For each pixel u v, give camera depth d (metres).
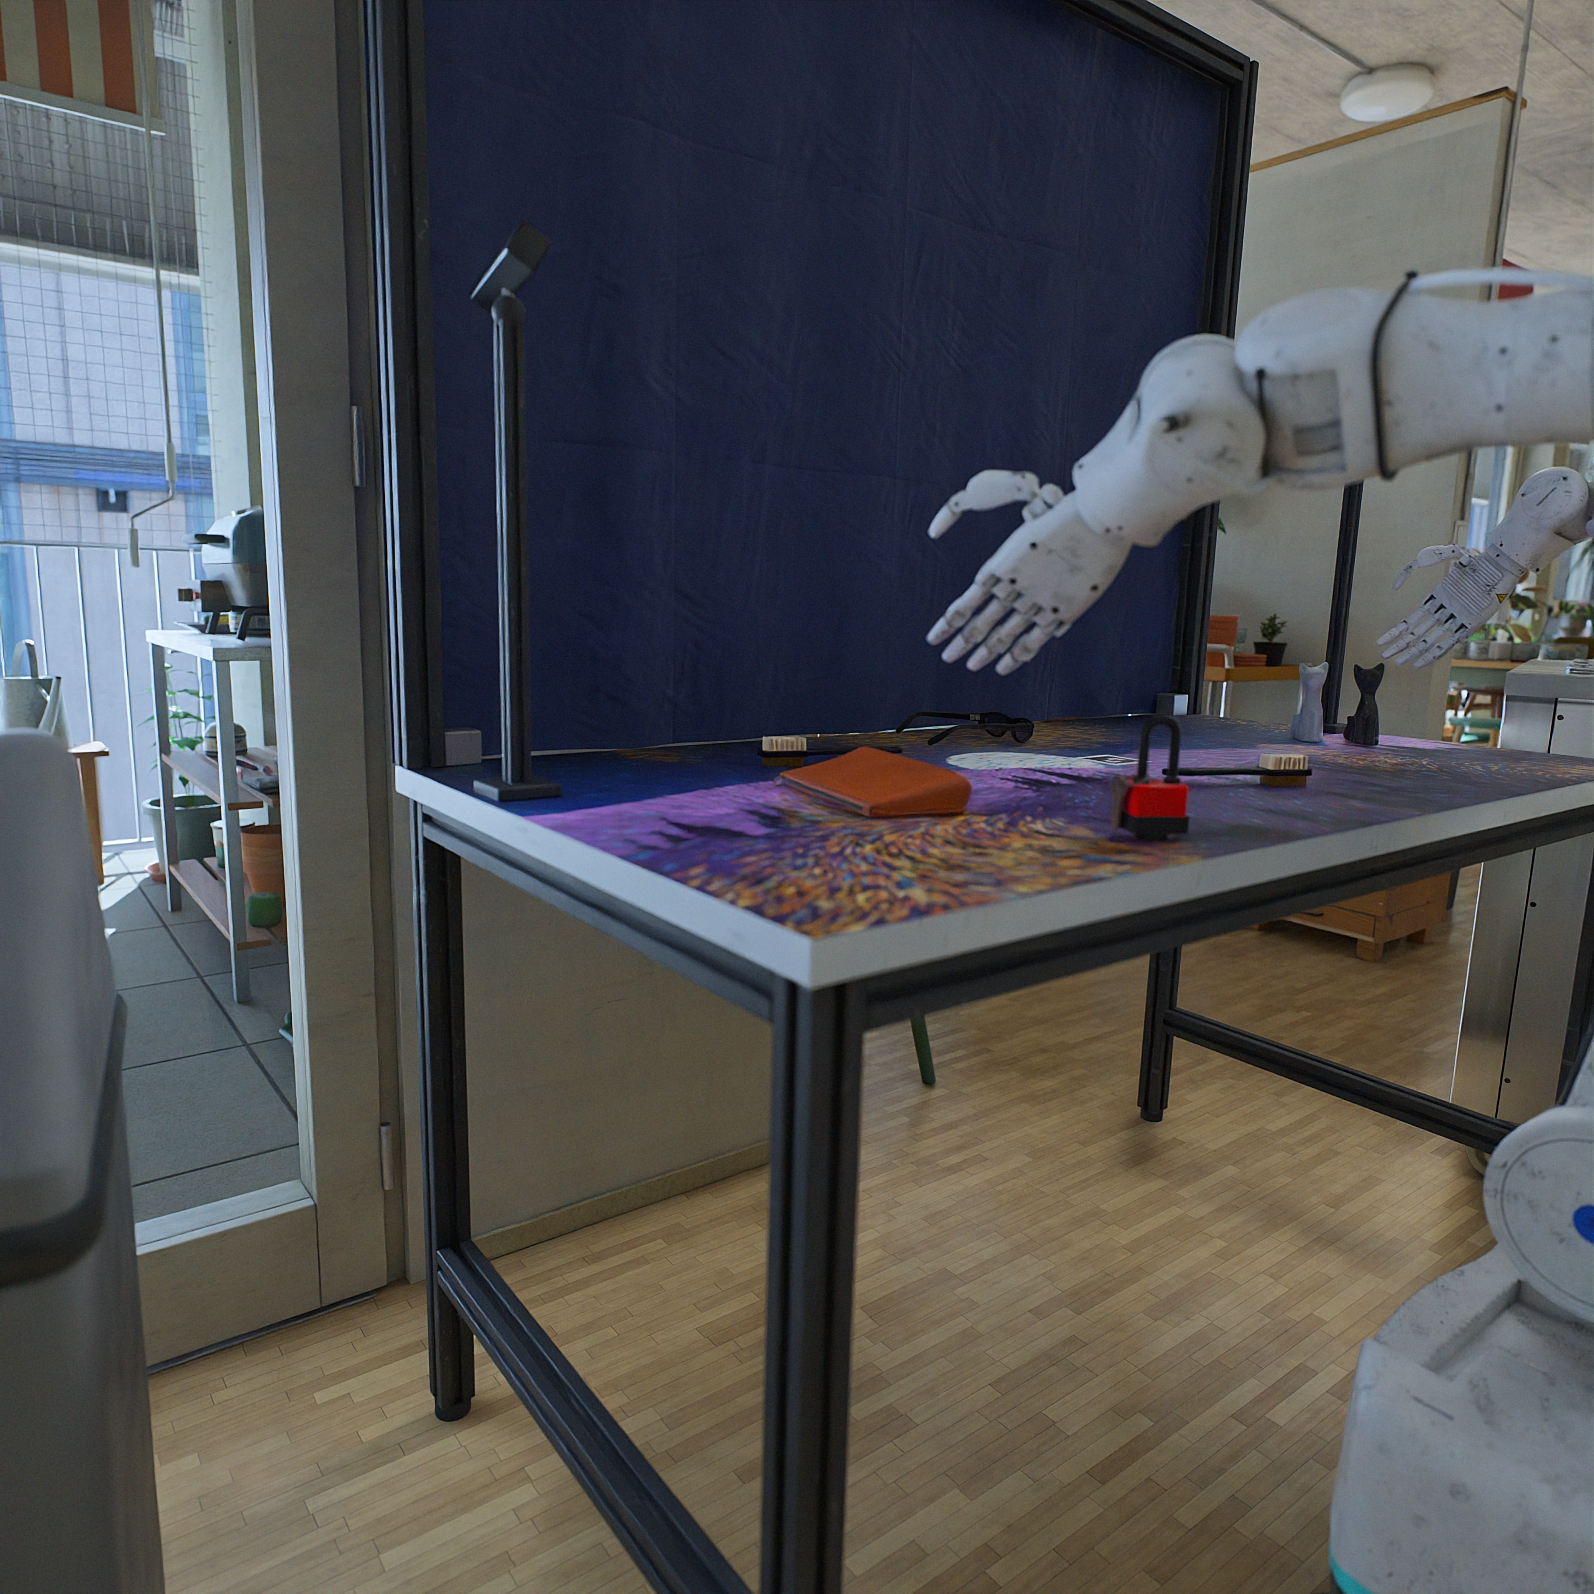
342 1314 1.464
